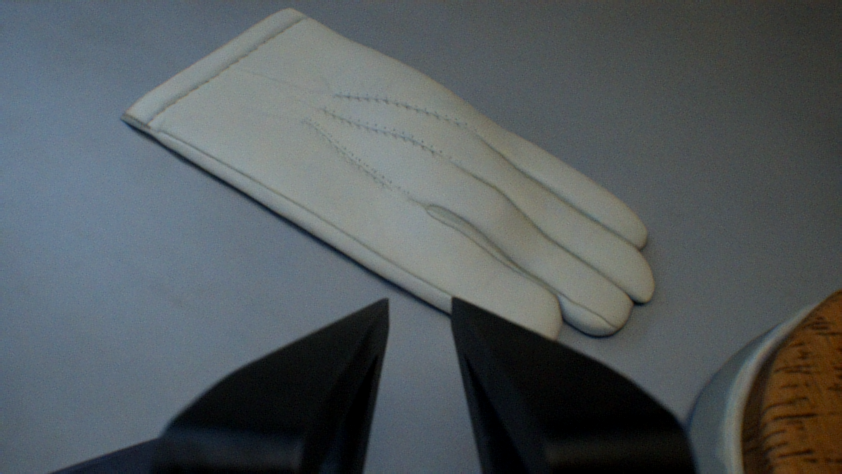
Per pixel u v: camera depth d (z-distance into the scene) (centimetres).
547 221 22.4
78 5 31.0
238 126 24.5
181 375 18.5
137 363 18.6
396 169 22.9
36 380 18.0
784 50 33.7
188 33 30.2
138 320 19.6
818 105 30.5
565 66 31.0
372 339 11.9
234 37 30.3
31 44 28.6
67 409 17.5
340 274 21.4
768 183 26.4
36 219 21.9
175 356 18.9
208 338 19.4
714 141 27.9
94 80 27.3
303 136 24.4
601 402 7.7
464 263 20.5
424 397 18.7
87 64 28.0
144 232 21.9
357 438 11.1
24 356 18.5
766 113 29.7
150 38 29.7
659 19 34.8
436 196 21.7
